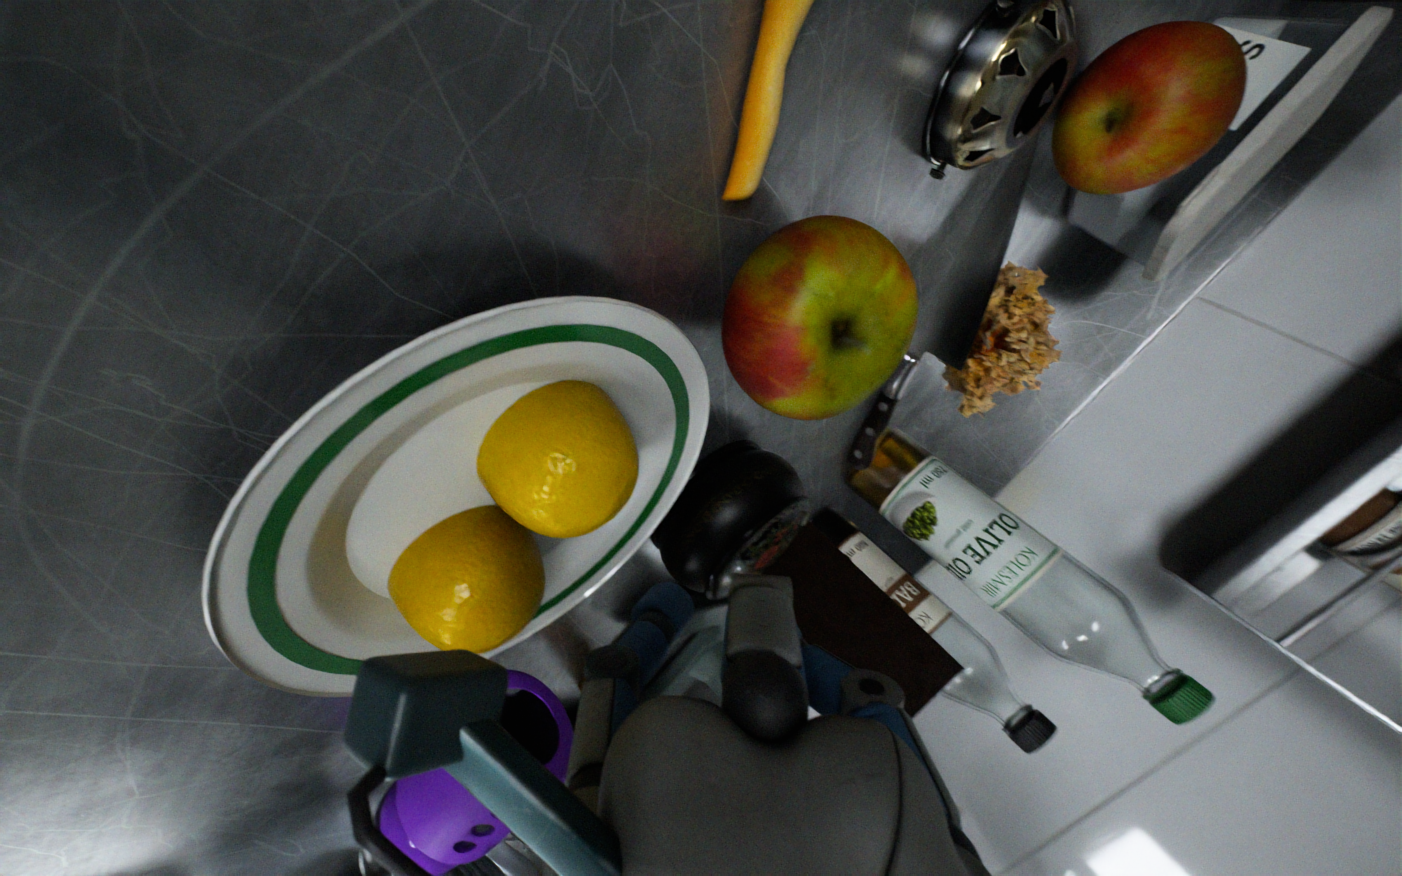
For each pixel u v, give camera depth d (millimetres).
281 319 128
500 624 195
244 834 269
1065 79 225
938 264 339
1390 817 383
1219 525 444
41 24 81
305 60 101
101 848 210
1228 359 449
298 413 145
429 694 99
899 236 285
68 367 109
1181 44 244
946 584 558
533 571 205
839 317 188
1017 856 506
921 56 205
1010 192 312
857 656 408
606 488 181
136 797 203
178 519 144
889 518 496
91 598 143
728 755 119
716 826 107
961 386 412
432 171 127
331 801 304
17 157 88
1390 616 390
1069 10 208
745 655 141
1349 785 395
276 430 144
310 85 104
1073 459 504
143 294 109
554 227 156
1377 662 392
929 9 192
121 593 147
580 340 168
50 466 118
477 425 179
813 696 201
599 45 132
